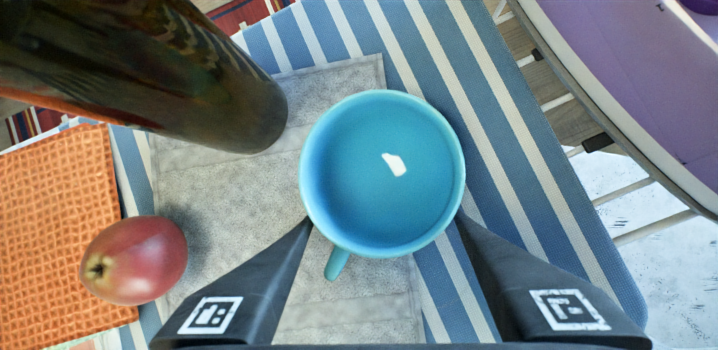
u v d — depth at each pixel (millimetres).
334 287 253
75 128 301
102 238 216
